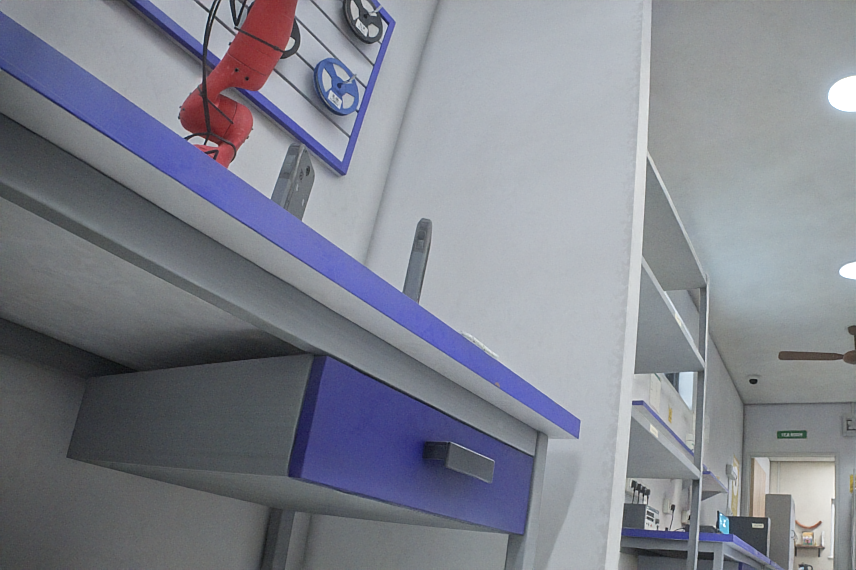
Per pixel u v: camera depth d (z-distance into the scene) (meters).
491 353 0.669
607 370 1.012
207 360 0.753
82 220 0.338
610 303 1.049
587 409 1.007
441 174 1.347
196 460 0.580
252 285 0.464
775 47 2.169
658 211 2.007
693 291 4.293
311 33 1.175
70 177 0.329
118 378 0.712
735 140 2.744
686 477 2.239
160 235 0.390
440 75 1.480
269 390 0.557
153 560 0.896
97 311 0.612
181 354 0.740
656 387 3.468
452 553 1.036
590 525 0.944
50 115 0.293
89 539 0.802
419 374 0.658
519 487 0.850
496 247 1.203
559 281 1.110
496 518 0.793
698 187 3.145
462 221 1.269
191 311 0.586
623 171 1.124
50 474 0.755
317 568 1.160
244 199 0.406
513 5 1.452
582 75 1.254
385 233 1.368
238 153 1.051
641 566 2.894
